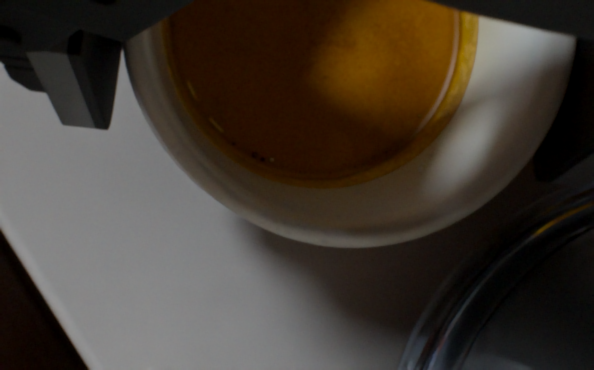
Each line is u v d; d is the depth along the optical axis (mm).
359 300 210
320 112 171
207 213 202
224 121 168
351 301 209
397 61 173
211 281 203
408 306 212
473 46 170
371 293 210
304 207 150
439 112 173
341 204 156
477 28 169
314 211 149
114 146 197
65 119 153
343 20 170
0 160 193
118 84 196
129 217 199
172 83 158
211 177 139
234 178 145
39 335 710
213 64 166
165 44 162
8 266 755
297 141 170
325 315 208
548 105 148
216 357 205
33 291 791
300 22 169
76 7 93
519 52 157
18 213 195
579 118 145
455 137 164
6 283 703
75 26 98
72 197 196
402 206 151
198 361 204
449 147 163
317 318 208
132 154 198
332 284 208
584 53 146
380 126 173
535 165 164
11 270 757
